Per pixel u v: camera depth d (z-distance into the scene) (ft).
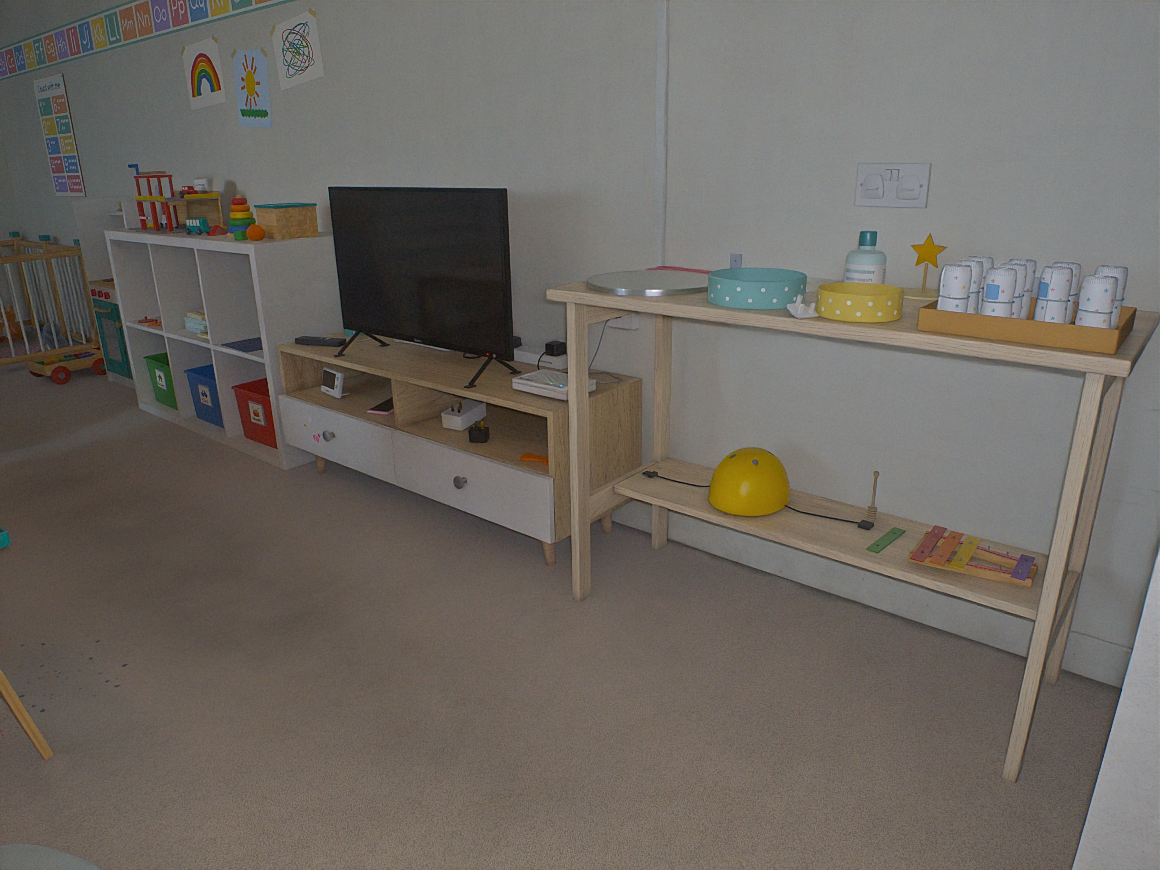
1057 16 4.413
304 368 8.733
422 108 7.875
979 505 5.437
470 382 6.758
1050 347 3.662
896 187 5.205
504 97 7.167
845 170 5.416
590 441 6.540
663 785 4.427
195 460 9.384
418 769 4.574
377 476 7.769
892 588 5.970
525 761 4.625
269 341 8.550
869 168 5.283
